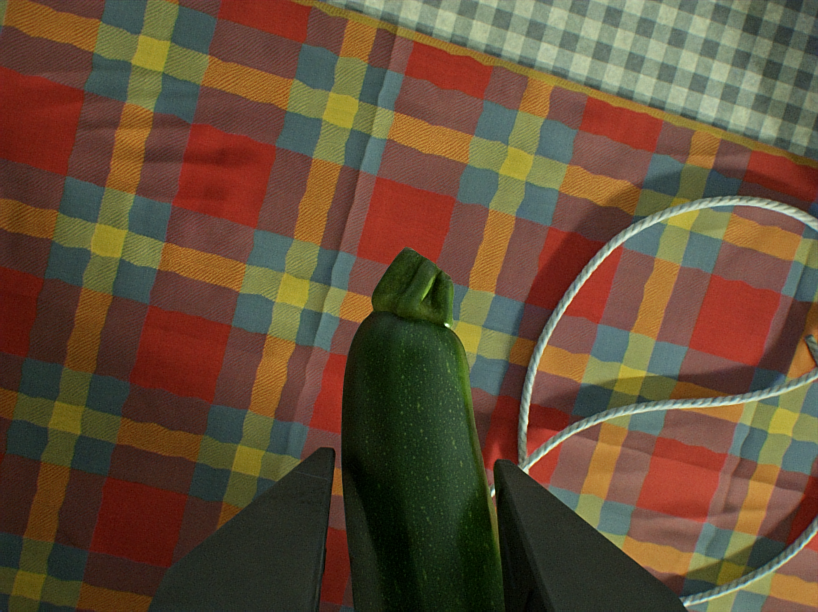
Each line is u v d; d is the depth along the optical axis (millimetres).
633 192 302
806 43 301
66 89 277
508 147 295
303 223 292
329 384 301
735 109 302
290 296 295
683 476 321
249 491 305
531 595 123
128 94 279
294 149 287
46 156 280
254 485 305
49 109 277
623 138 298
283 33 281
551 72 293
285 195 290
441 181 294
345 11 282
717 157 303
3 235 282
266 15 280
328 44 283
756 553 330
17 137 278
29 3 272
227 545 118
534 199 299
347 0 282
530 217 299
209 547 116
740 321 314
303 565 114
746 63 299
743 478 324
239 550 117
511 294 303
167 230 287
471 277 301
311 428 303
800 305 315
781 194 308
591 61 294
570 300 302
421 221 296
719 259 309
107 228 285
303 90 285
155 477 301
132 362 293
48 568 302
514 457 313
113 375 293
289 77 283
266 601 105
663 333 312
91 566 303
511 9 288
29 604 303
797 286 314
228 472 303
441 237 297
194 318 293
